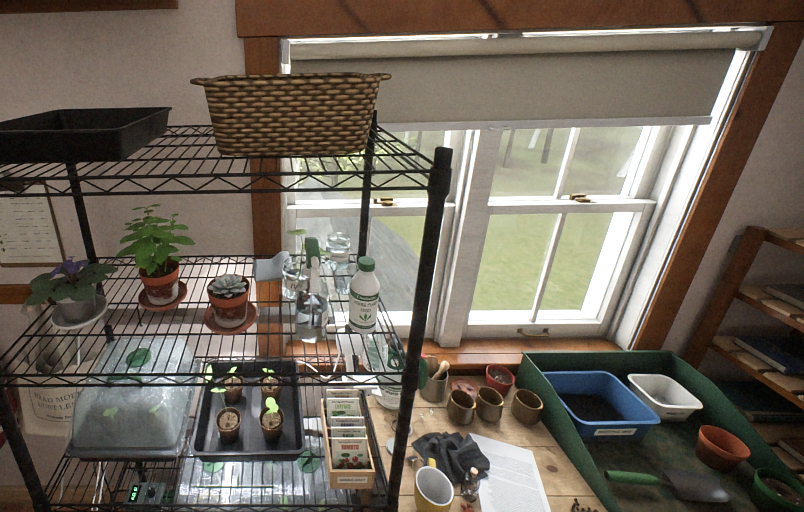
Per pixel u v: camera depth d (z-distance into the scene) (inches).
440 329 53.03
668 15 35.41
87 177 21.23
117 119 33.36
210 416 39.92
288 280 33.47
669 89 39.09
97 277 31.60
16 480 63.74
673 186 44.73
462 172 44.96
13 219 45.15
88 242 41.46
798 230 42.06
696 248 44.52
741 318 48.92
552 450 41.73
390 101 40.05
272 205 43.47
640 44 36.19
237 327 30.77
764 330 49.56
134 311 33.40
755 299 43.51
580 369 48.81
